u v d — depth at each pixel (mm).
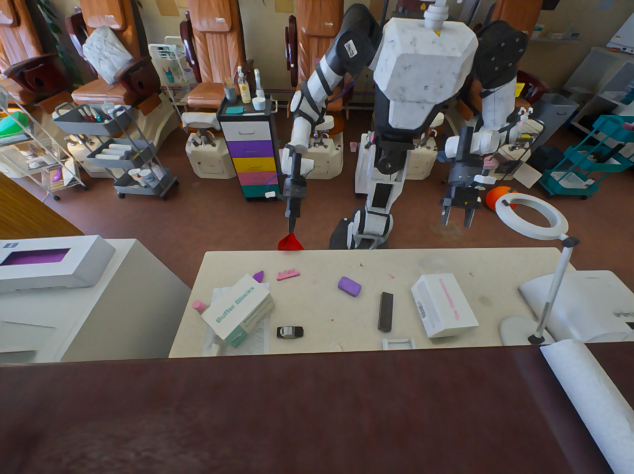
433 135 2162
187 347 682
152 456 201
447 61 592
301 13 2173
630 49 2739
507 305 806
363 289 826
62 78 2370
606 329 632
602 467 207
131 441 207
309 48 2353
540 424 226
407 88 655
